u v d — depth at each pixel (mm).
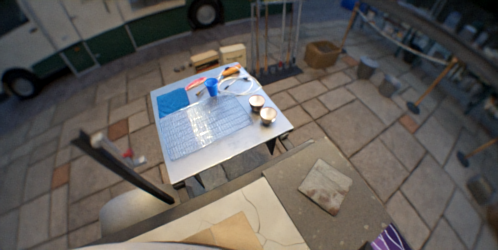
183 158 685
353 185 546
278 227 475
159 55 2854
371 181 1555
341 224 473
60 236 1106
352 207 502
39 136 1770
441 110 2223
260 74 2448
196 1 2920
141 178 416
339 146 1797
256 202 519
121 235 470
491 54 1524
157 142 1785
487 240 1028
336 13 4560
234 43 3051
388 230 448
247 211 502
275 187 546
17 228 1034
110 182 1487
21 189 1290
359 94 2311
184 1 2762
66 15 1809
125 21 2464
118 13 2299
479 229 1119
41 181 1391
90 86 2408
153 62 2721
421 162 1663
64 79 2596
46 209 1223
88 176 1500
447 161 1657
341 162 598
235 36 3233
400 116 2094
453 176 1530
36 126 1878
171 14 2827
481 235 1076
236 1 3245
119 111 2050
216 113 827
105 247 247
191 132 743
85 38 2241
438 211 1311
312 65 2594
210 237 453
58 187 1387
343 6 5081
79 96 2260
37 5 1432
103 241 449
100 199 1374
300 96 2232
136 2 2338
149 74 2514
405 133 1915
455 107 2304
